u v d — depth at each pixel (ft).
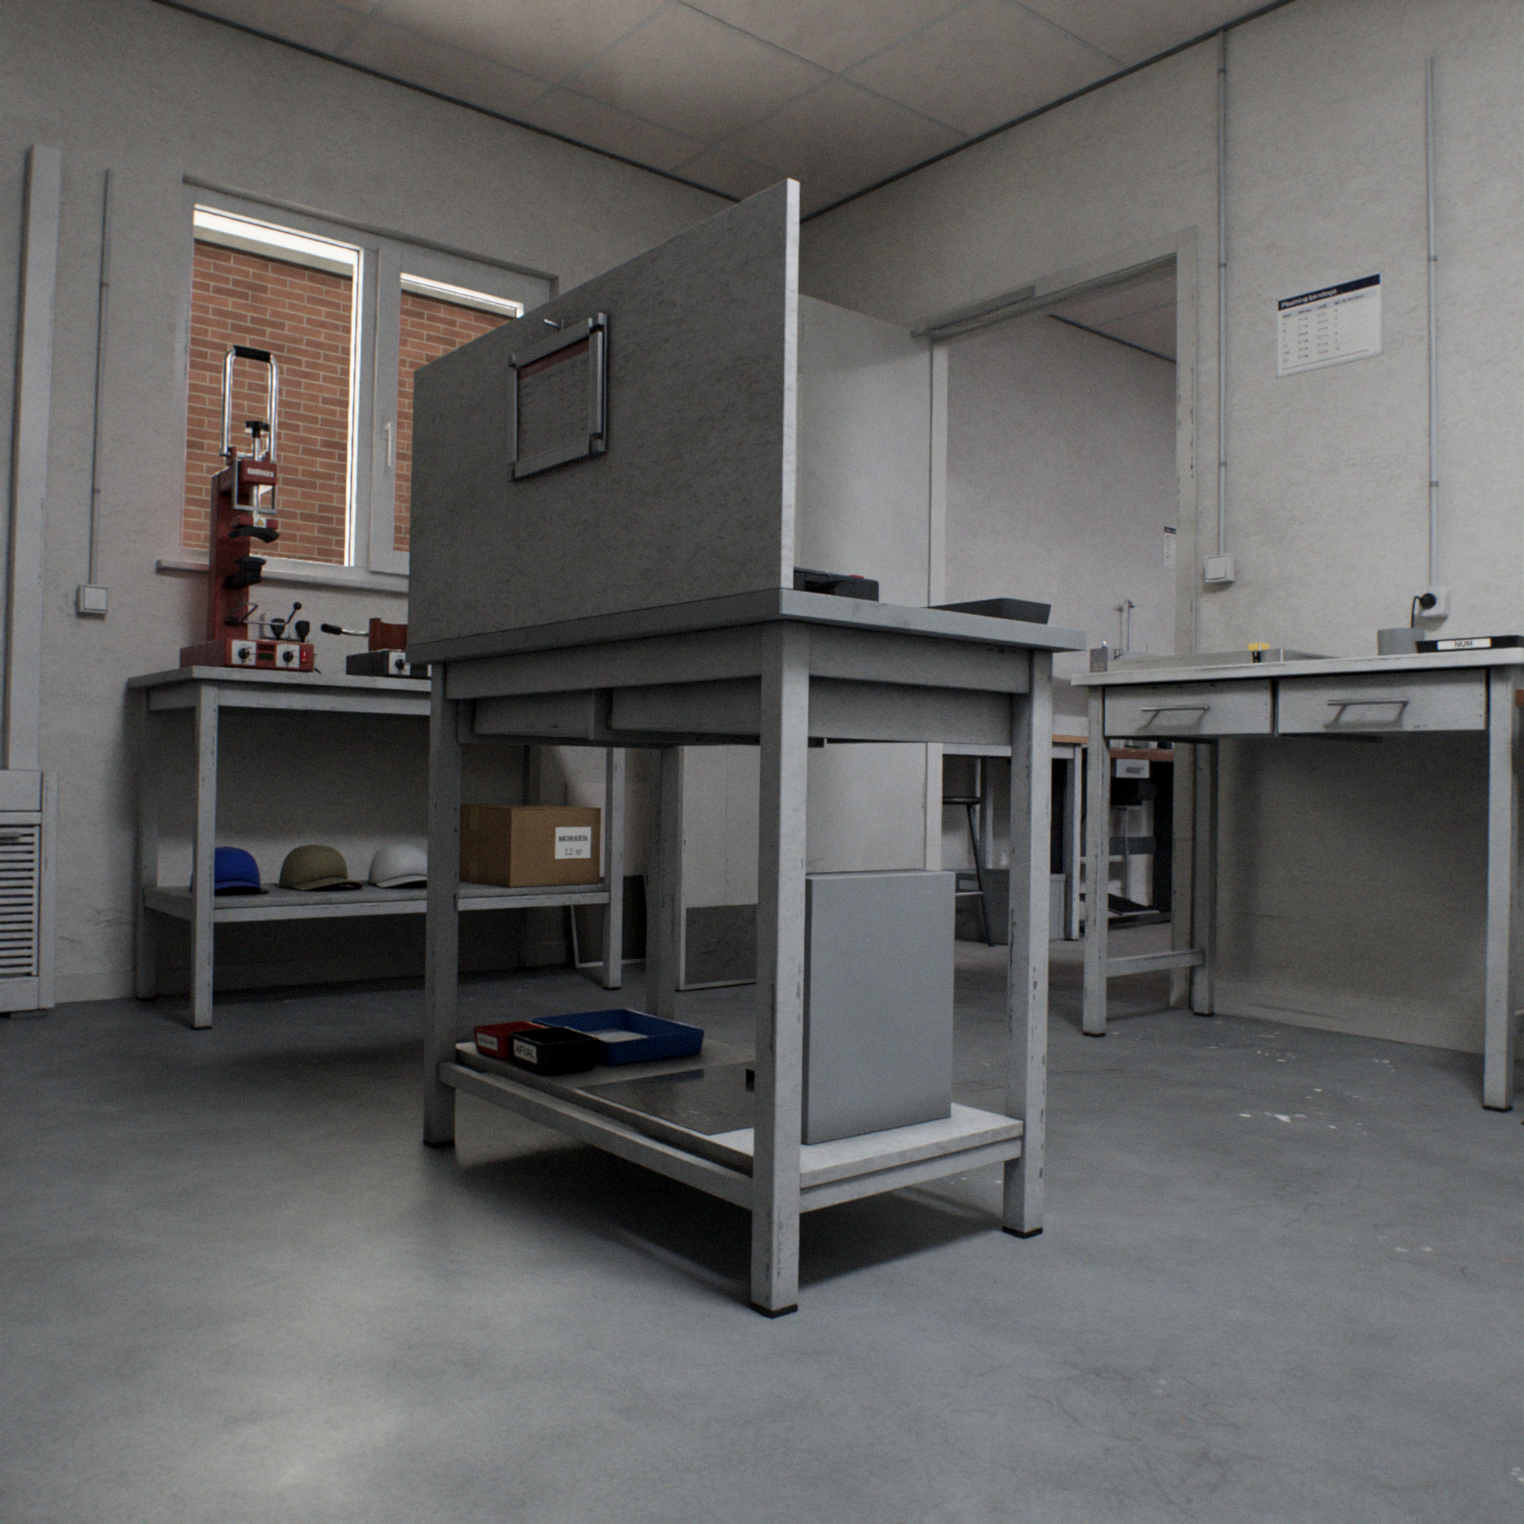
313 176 12.634
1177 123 12.326
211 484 11.522
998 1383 4.426
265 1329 4.732
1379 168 10.816
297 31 12.181
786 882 4.980
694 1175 5.366
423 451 7.167
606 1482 3.750
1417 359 10.563
